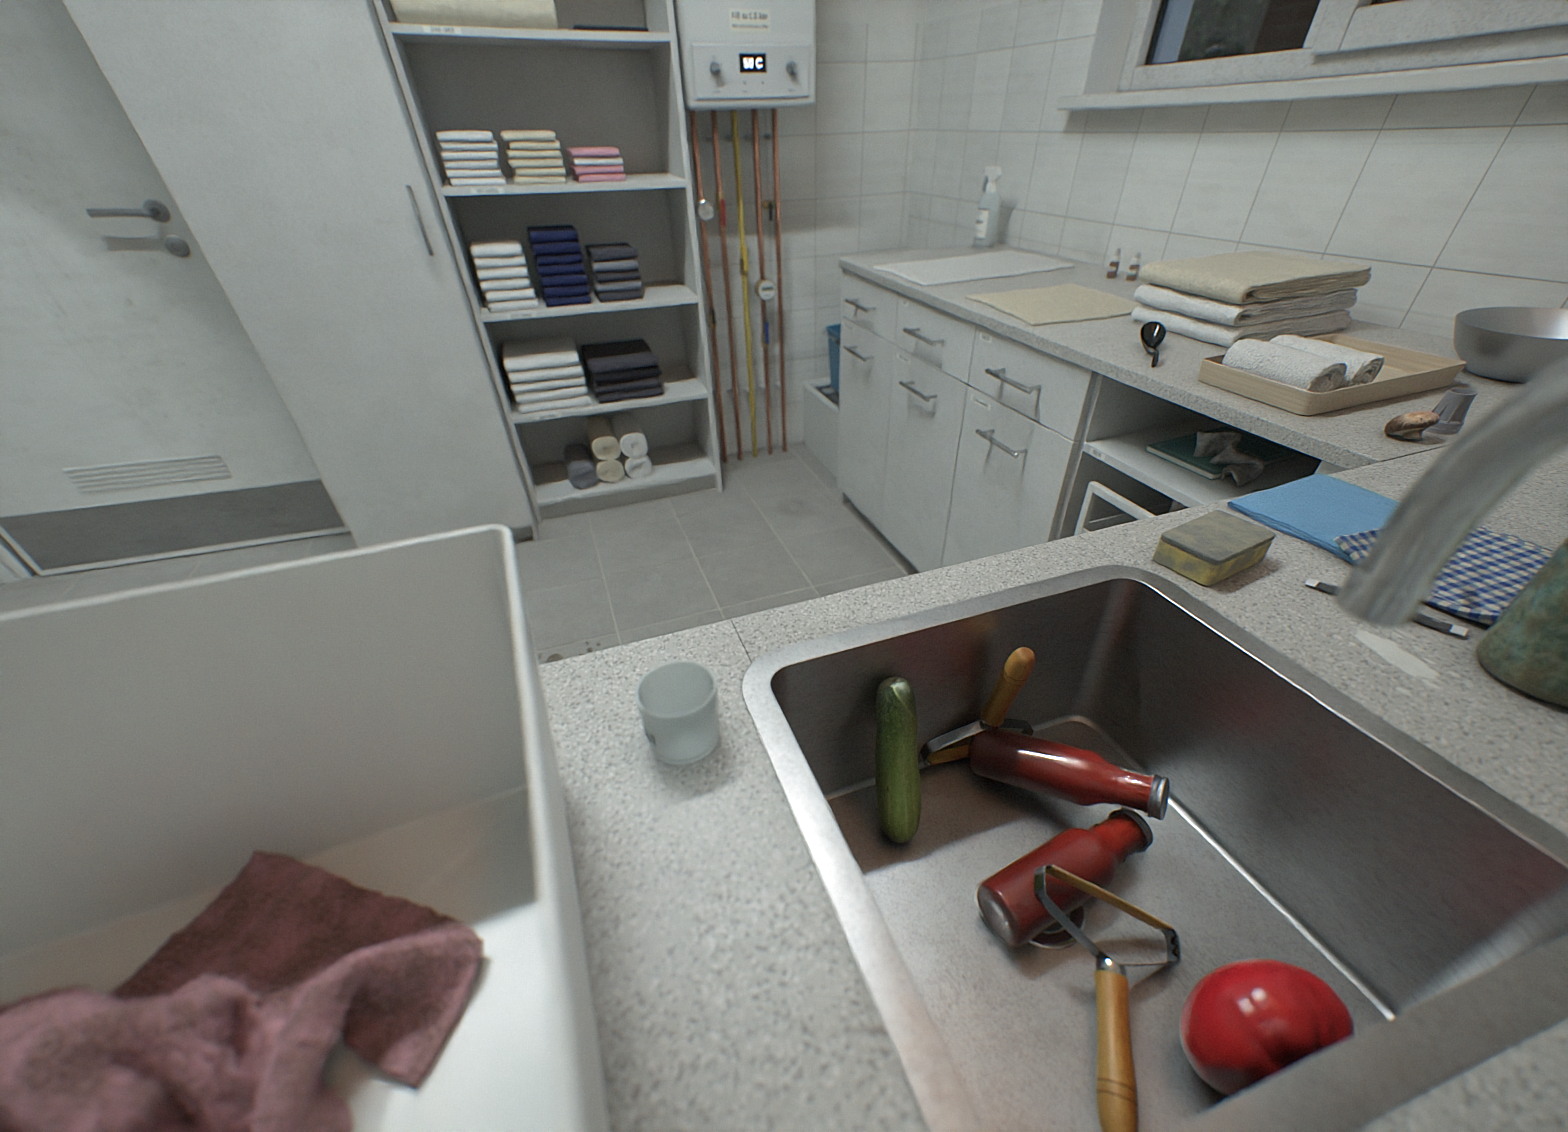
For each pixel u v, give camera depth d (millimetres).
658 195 2421
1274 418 979
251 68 1601
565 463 2828
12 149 1804
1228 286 1215
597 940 385
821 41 2361
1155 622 653
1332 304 1274
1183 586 650
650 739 475
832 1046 339
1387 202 1298
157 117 1598
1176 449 1281
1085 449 1357
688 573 2300
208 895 414
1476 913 463
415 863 424
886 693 603
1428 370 1075
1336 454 901
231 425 2267
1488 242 1186
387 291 1907
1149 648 668
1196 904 601
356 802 425
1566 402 217
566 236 2137
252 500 2412
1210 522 685
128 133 1841
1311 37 1456
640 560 2375
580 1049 200
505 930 388
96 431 2174
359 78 1664
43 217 1884
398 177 1783
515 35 1822
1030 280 1794
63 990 340
